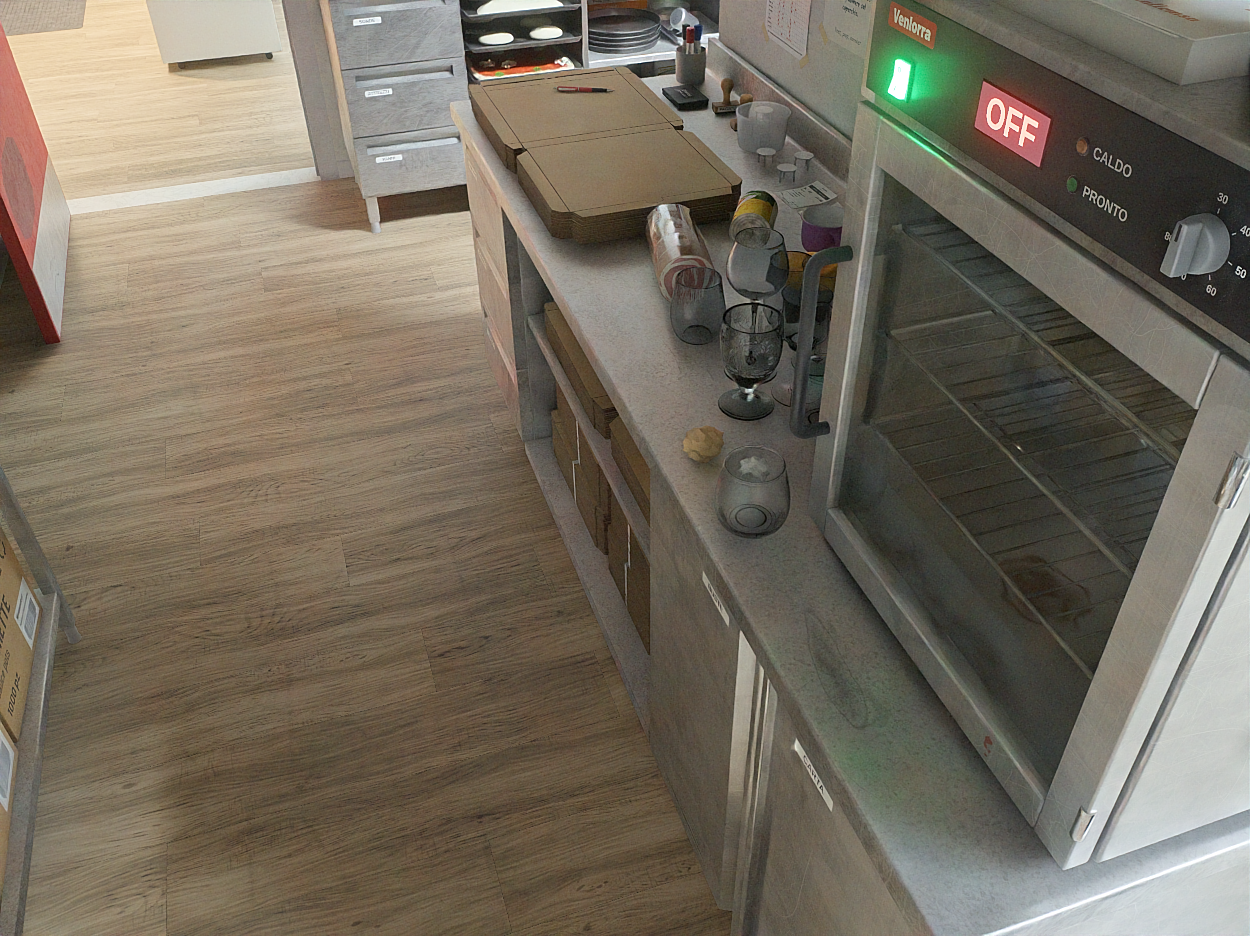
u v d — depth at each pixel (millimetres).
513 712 2242
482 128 2402
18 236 3177
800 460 1451
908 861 983
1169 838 999
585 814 2049
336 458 2928
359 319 3510
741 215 1891
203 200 4245
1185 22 691
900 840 1000
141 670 2341
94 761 2155
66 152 4644
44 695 2089
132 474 2881
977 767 1062
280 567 2592
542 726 2213
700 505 1379
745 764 1488
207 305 3591
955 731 1097
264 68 5496
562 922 1879
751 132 2301
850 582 1267
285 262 3828
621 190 2011
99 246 3939
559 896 1918
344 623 2445
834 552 1308
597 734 2196
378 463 2909
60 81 5368
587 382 2109
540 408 2630
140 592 2529
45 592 2298
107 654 2378
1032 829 1007
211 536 2682
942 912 944
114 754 2167
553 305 2347
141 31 6015
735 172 2206
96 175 4447
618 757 2151
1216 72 694
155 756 2163
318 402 3139
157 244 3948
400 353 3345
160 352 3362
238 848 1999
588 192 2005
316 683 2308
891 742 1087
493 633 2417
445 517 2731
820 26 2185
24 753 1978
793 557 1302
